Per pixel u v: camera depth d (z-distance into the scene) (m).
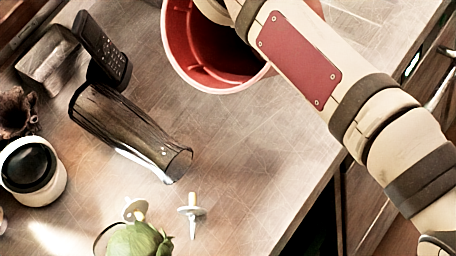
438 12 1.266
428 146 0.461
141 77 1.266
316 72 0.509
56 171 1.136
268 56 0.542
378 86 0.483
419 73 1.461
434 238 0.453
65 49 1.319
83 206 1.154
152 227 1.045
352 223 1.556
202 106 1.217
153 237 1.007
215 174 1.148
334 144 1.144
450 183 0.453
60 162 1.162
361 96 0.482
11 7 1.139
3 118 1.185
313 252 1.375
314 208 1.470
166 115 1.218
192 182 1.147
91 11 1.361
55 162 1.131
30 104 1.215
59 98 1.269
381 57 1.214
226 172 1.147
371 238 1.807
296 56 0.521
